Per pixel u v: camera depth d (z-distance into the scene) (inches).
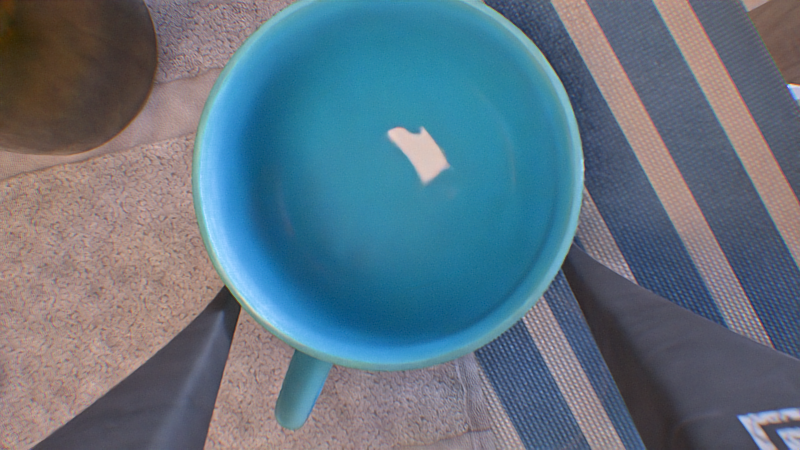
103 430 5.57
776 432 4.54
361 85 9.13
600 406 9.80
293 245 9.00
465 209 9.29
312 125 9.19
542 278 7.09
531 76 7.36
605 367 9.80
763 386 4.99
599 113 9.80
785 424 4.59
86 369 10.11
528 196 8.57
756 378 5.09
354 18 7.90
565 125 7.11
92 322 10.10
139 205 10.05
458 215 9.32
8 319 10.19
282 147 9.02
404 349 7.46
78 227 10.11
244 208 8.42
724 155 9.68
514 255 8.45
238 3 9.98
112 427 5.59
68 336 10.13
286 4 9.93
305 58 8.39
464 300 8.56
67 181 10.12
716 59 9.69
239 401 9.95
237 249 7.77
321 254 9.18
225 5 9.99
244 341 9.94
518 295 7.29
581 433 9.82
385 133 9.45
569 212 7.08
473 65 8.51
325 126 9.28
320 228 9.31
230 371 9.96
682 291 9.72
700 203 9.71
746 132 9.66
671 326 5.92
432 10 7.51
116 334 10.08
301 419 7.66
